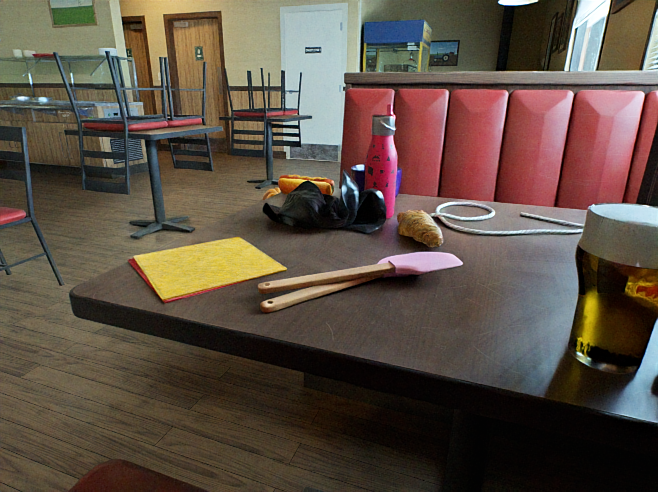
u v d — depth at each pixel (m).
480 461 0.830
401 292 0.568
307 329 0.477
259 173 5.517
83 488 0.631
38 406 1.425
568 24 4.375
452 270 0.641
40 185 4.701
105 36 5.226
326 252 0.707
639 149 1.257
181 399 1.464
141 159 5.450
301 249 0.720
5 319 1.961
